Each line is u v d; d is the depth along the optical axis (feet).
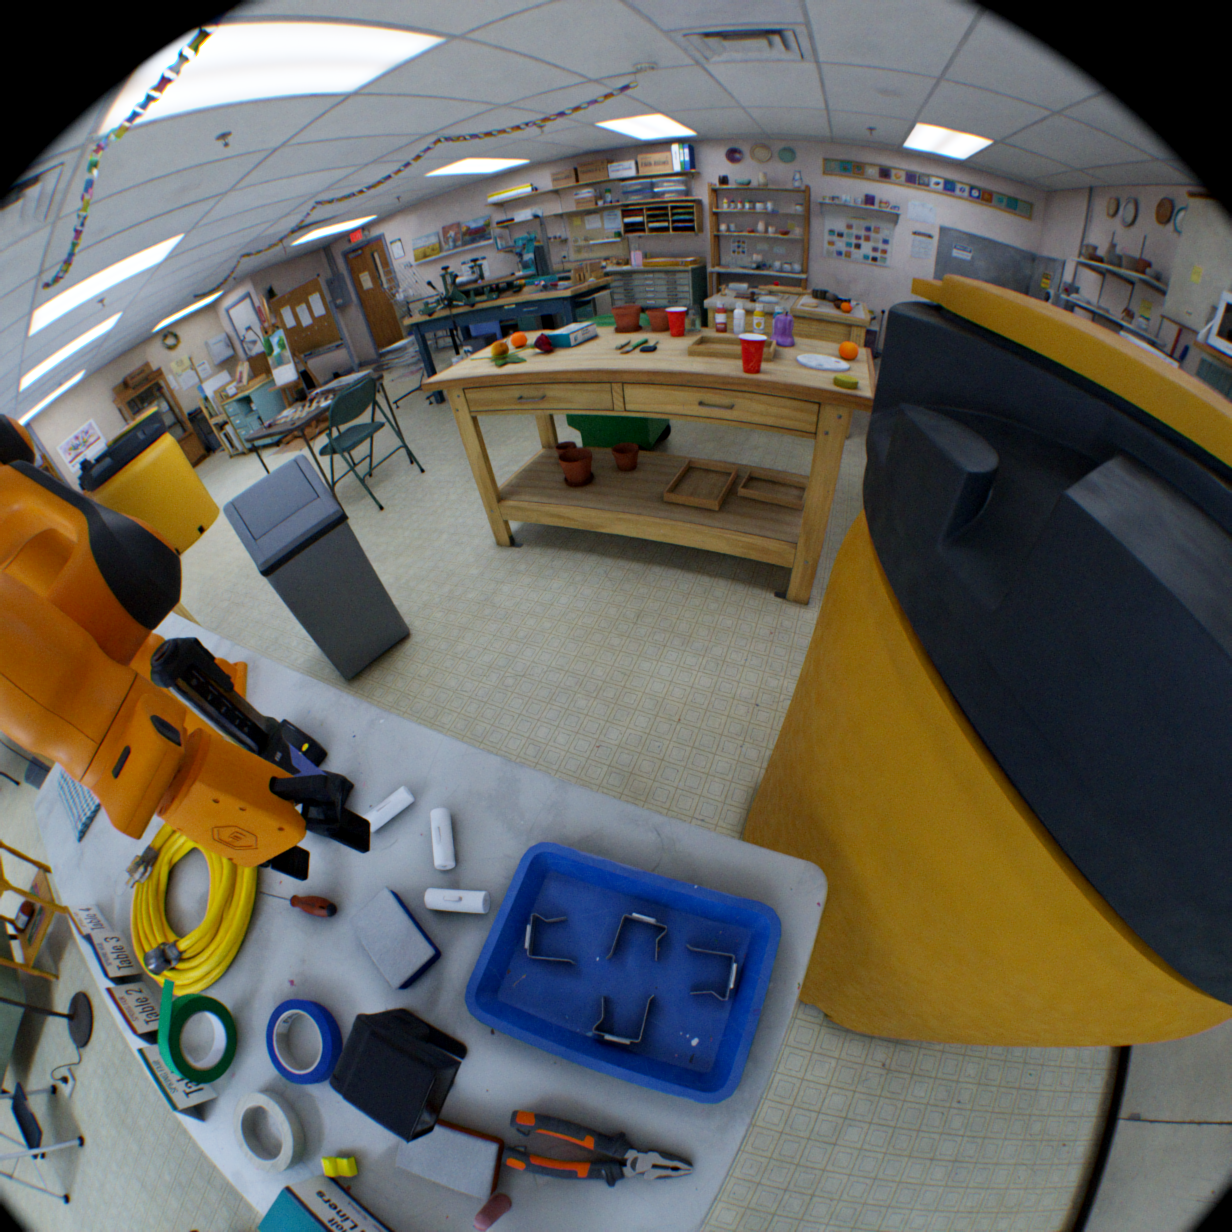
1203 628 0.325
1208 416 0.401
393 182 7.924
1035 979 0.870
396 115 3.607
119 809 0.555
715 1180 1.027
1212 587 0.360
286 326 12.698
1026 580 0.650
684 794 4.422
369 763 2.137
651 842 1.777
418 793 2.014
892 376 1.181
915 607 1.070
